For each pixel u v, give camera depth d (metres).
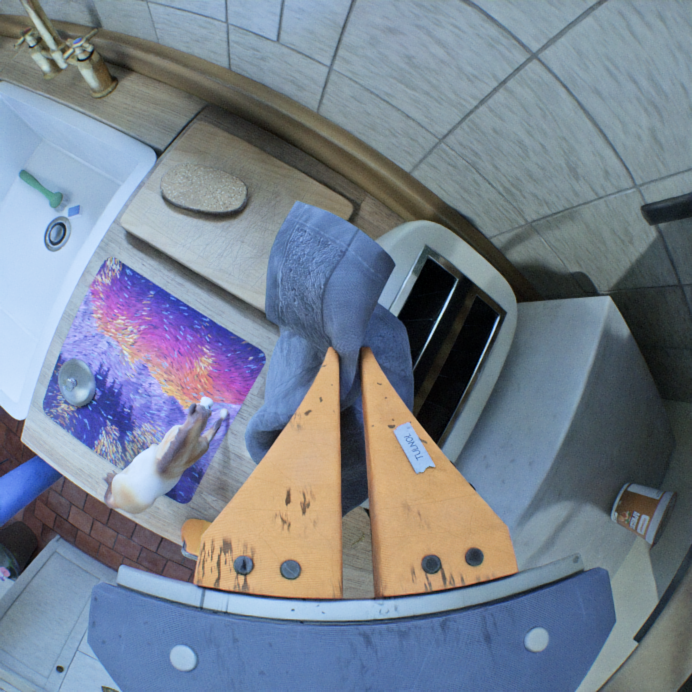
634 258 0.233
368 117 0.297
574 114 0.155
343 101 0.288
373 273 0.095
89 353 0.321
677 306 0.225
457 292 0.233
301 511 0.062
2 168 0.354
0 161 0.337
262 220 0.353
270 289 0.126
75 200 0.482
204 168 0.317
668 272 0.205
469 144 0.261
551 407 0.211
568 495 0.197
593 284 0.321
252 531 0.057
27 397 0.300
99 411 0.327
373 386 0.096
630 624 0.209
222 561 0.051
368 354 0.110
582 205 0.235
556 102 0.157
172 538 0.357
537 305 0.285
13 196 0.422
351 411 0.203
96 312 0.322
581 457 0.197
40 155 0.434
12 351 0.374
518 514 0.183
